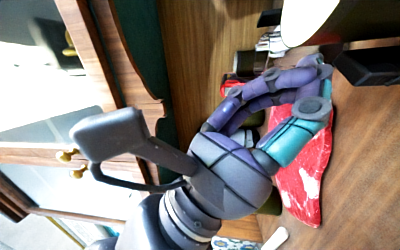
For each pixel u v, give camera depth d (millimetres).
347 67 102
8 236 1052
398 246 109
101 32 194
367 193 131
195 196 59
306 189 196
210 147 64
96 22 188
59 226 1116
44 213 540
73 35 182
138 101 241
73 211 501
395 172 111
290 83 62
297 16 99
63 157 275
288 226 271
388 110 115
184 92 495
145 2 319
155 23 373
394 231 112
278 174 283
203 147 66
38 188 452
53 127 325
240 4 352
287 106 247
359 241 139
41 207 534
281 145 52
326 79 56
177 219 56
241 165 52
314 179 184
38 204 523
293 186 227
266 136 59
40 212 541
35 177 417
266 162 53
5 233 1037
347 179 151
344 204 155
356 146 141
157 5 381
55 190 439
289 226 267
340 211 159
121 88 233
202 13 374
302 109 53
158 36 393
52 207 515
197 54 426
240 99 80
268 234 371
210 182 53
